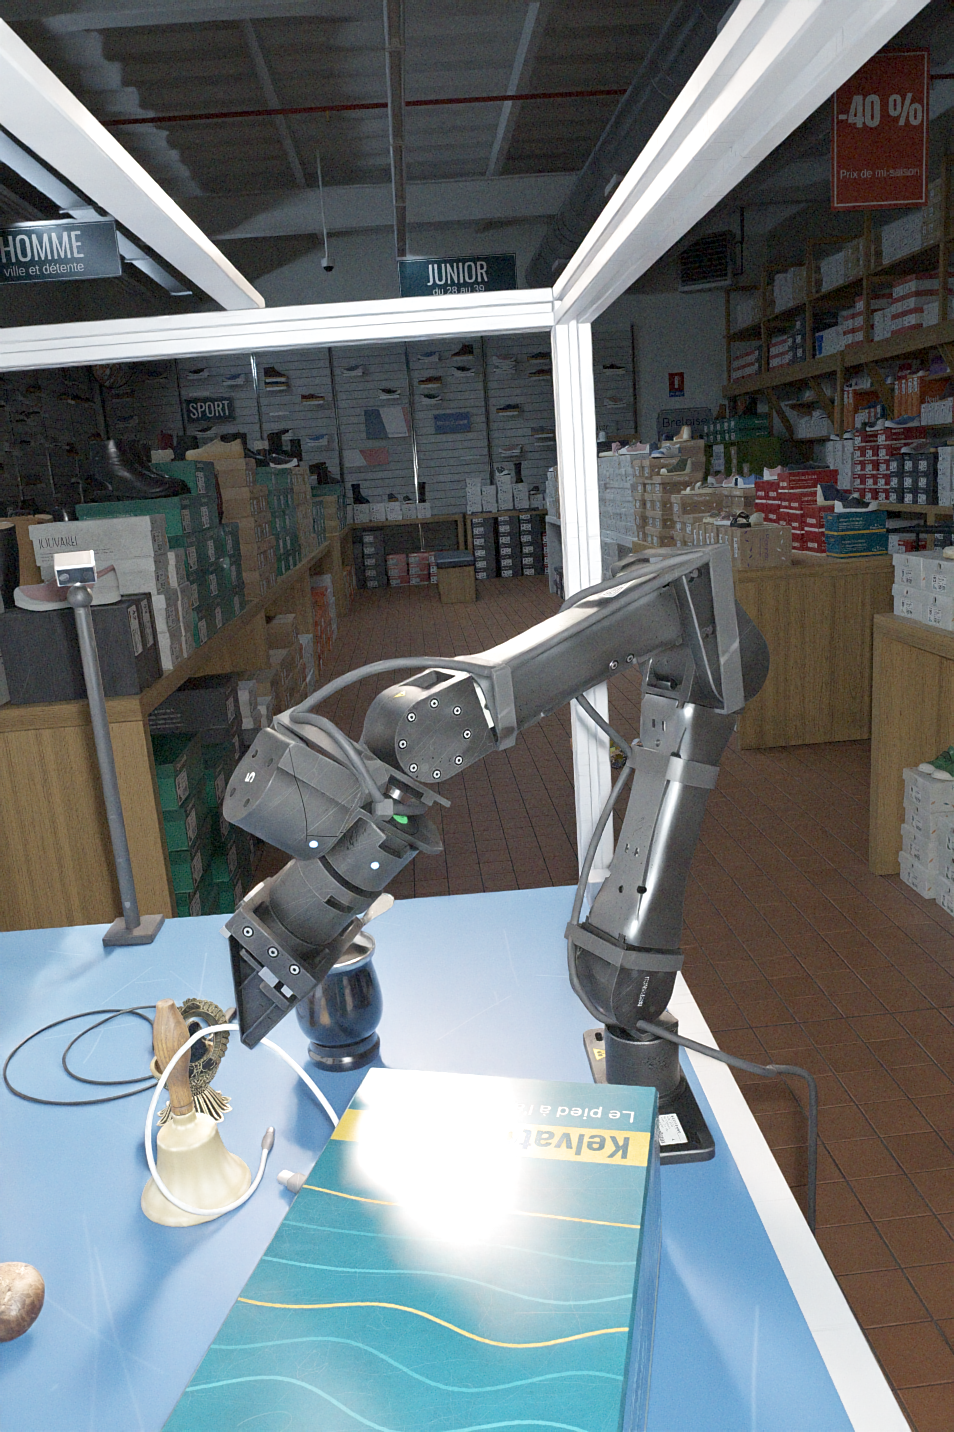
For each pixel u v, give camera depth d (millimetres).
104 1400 604
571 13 7116
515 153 10107
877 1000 2436
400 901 1298
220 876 3164
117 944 1227
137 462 3365
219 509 4017
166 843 2696
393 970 1117
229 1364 479
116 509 3203
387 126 9069
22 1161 834
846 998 2457
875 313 8962
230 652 4682
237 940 722
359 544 12566
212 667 4693
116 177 613
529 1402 448
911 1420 1375
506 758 4739
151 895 2675
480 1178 597
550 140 9740
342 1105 880
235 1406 456
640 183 658
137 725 2569
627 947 790
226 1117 875
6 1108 910
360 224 10258
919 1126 1973
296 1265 539
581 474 1160
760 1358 600
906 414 8500
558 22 7179
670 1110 823
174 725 3427
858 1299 1580
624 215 741
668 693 797
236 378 12679
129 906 1239
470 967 1111
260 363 12746
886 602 4464
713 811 3825
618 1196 572
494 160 9757
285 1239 558
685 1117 813
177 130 8871
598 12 7127
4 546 2838
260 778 632
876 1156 1899
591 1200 571
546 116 9123
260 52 6831
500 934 1185
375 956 1153
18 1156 841
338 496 10937
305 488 7478
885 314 8806
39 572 3123
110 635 2561
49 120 512
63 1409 599
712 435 12430
